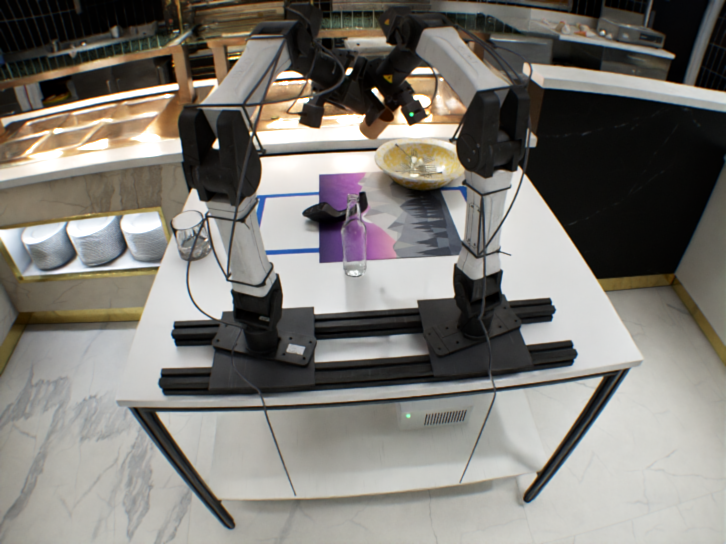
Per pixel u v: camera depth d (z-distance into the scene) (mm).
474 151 633
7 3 3255
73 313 2030
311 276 1071
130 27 3312
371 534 1377
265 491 1272
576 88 1489
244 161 537
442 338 854
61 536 1261
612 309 986
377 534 1377
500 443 1400
